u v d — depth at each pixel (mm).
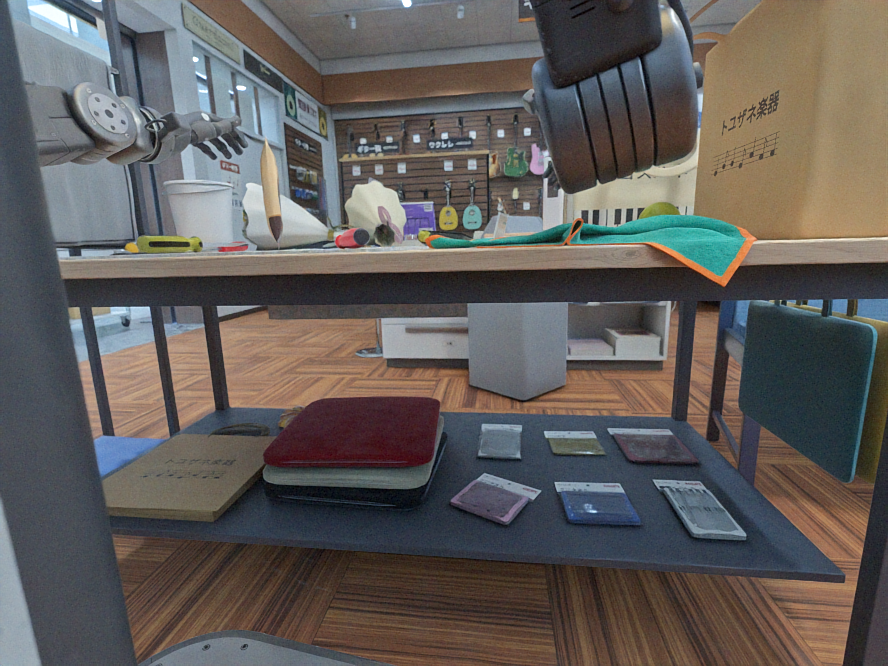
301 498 881
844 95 528
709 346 3017
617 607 898
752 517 818
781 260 492
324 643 836
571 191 317
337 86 7212
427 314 1363
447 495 918
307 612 908
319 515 862
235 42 4880
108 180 1256
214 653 540
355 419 987
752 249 494
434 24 6139
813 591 924
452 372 2579
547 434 1190
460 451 1111
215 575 1019
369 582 984
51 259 145
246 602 938
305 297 612
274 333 3932
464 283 579
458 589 957
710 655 790
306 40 6503
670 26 252
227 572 1027
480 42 6729
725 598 913
